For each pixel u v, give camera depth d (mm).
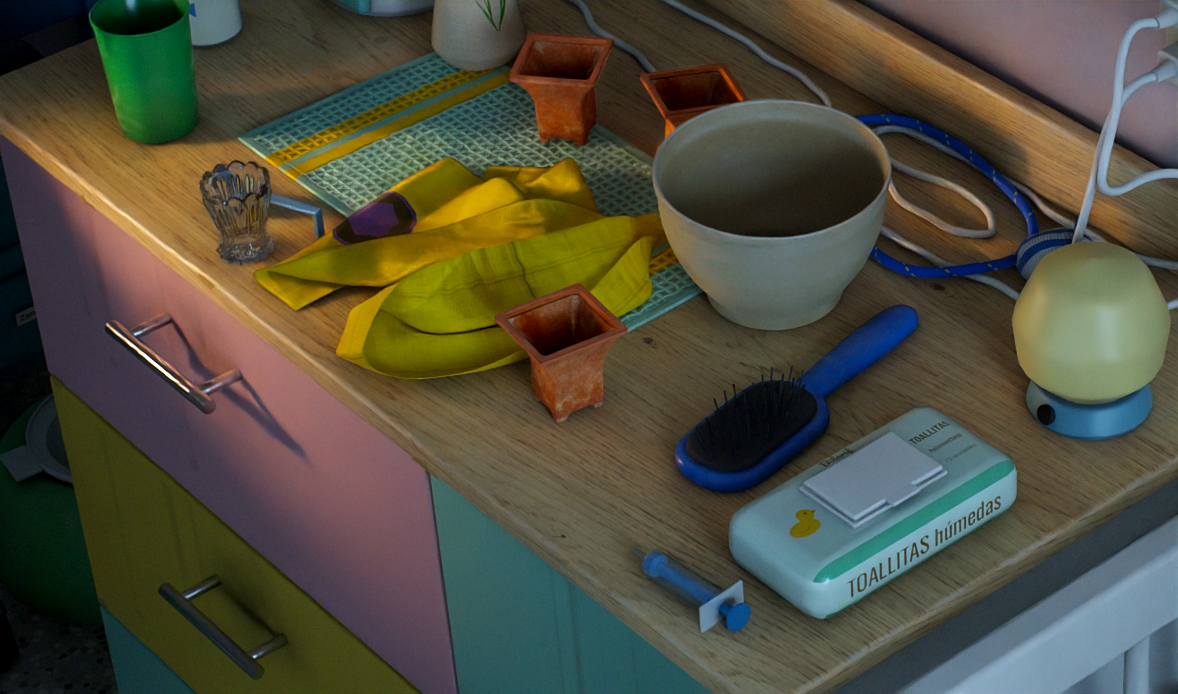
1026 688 1907
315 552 2346
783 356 2154
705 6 2534
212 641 2467
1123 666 2130
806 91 2426
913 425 2016
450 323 2159
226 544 2482
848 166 2212
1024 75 2296
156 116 2377
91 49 2509
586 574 1978
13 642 3232
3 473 3286
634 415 2106
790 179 2236
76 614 3287
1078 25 2225
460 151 2367
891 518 1943
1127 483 2033
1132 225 2227
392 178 2340
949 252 2247
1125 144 2240
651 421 2100
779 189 2239
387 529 2225
